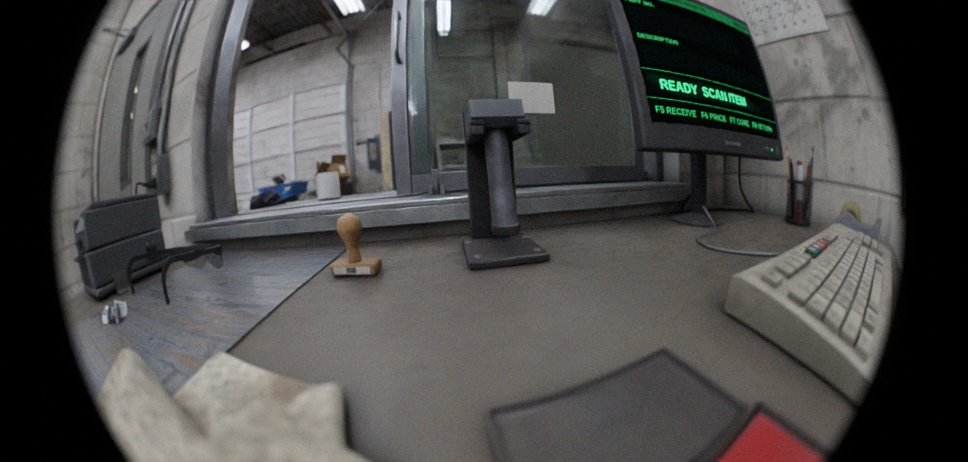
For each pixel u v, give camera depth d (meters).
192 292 0.196
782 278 0.094
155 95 0.297
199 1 0.287
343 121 4.351
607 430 0.079
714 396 0.071
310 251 0.407
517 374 0.130
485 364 0.141
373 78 4.354
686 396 0.080
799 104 0.249
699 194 0.407
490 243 0.370
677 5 0.289
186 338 0.111
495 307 0.212
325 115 4.285
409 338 0.171
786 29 0.192
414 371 0.136
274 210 0.526
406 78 0.518
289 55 3.981
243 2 0.417
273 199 0.767
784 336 0.071
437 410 0.106
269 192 0.765
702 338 0.120
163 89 0.323
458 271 0.302
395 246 0.431
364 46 4.211
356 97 4.369
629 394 0.096
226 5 0.364
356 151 4.530
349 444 0.078
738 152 0.299
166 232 0.398
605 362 0.127
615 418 0.084
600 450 0.069
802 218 0.278
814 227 0.226
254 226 0.419
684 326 0.139
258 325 0.166
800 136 0.273
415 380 0.128
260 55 3.838
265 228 0.424
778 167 0.368
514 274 0.281
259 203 0.723
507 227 0.297
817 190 0.240
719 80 0.292
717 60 0.289
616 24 0.315
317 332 0.171
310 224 0.436
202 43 0.336
